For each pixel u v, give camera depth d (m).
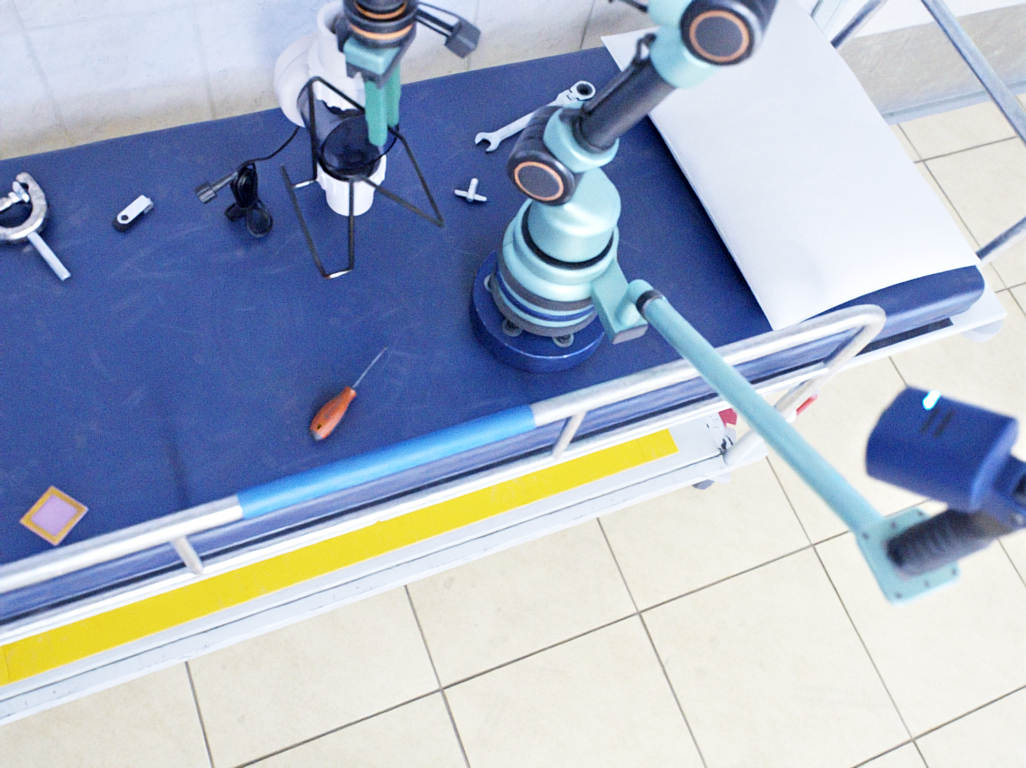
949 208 2.465
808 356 1.266
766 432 0.786
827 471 0.735
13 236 1.113
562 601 1.861
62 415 1.051
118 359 1.090
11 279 1.110
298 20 1.296
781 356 1.239
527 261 1.015
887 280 1.240
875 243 1.223
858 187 1.240
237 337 1.125
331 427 1.072
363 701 1.724
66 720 1.637
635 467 1.726
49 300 1.107
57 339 1.089
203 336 1.119
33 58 1.193
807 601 1.939
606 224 0.966
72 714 1.642
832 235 1.210
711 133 1.259
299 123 1.125
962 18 2.265
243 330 1.130
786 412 1.284
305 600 1.548
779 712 1.832
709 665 1.851
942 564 0.633
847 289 1.215
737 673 1.853
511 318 1.102
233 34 1.276
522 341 1.125
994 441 0.536
